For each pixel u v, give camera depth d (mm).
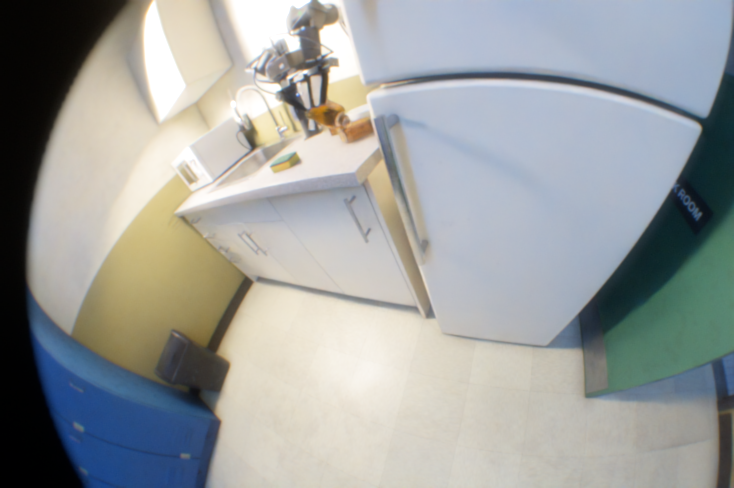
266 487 666
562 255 469
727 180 220
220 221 830
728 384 603
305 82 324
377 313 1261
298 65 266
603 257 437
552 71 194
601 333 809
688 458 493
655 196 277
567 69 184
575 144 265
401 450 820
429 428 874
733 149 182
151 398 486
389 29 181
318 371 1077
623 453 641
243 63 575
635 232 353
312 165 529
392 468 770
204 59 402
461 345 1097
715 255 278
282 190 527
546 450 742
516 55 189
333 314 1289
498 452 774
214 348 1170
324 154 567
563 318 717
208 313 1140
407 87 254
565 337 1038
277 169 563
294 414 931
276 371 1085
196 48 328
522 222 422
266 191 539
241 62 567
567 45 159
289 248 891
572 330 1052
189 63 344
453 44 192
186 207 738
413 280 931
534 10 136
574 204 353
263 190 537
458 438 834
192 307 1007
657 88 151
